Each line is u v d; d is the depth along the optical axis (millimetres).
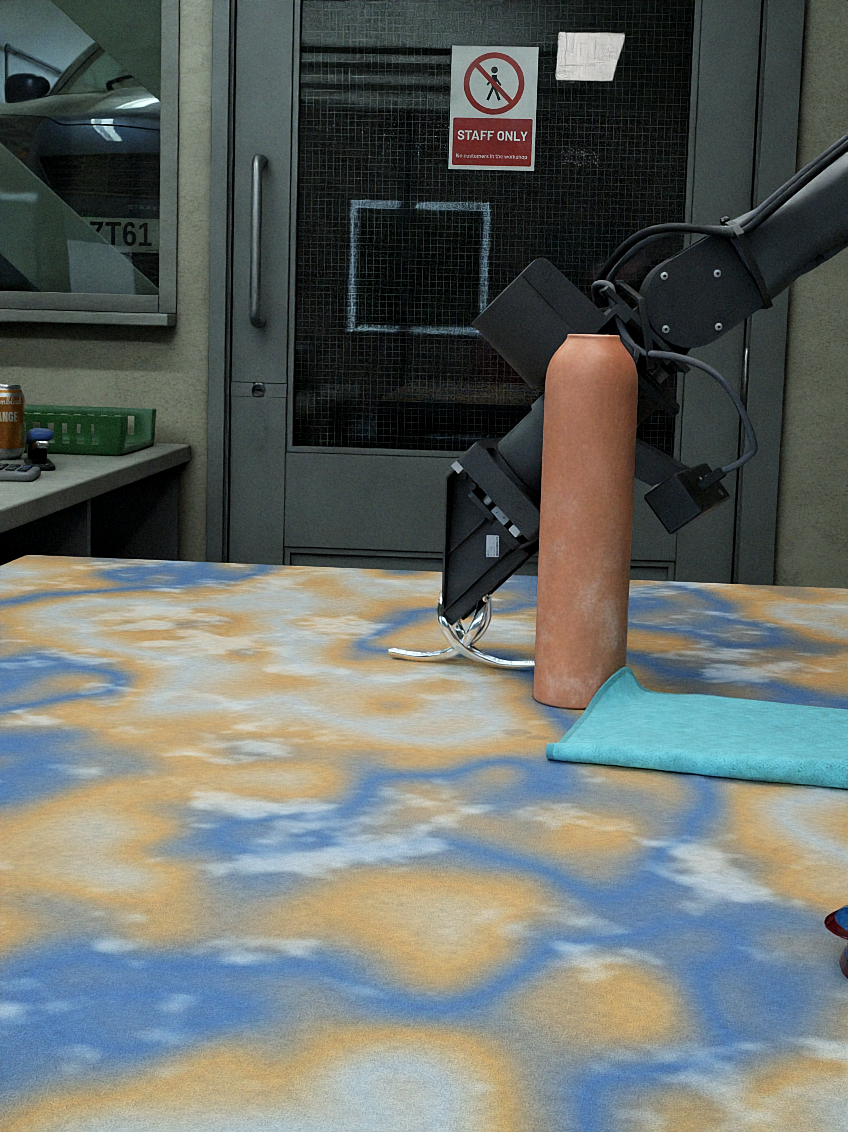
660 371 1238
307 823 865
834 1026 634
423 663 1265
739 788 952
